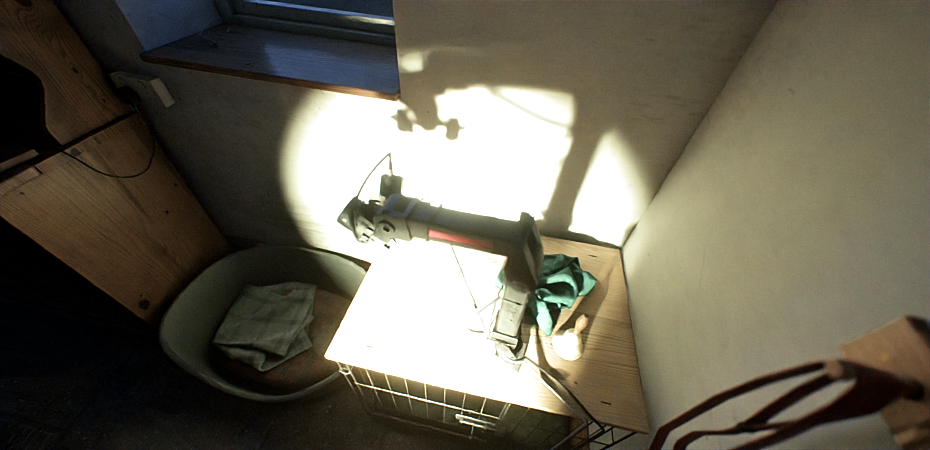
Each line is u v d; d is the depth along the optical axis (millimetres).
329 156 1125
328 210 1333
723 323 603
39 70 893
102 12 917
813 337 437
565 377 817
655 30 690
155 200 1246
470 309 932
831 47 491
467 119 923
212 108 1080
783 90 566
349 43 1126
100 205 1078
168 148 1263
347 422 1260
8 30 828
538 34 739
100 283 1119
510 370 812
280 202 1360
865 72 435
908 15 397
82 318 1410
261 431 1222
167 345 1189
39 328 1433
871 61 430
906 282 351
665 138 848
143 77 1023
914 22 389
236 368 1303
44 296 1332
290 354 1337
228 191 1378
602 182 979
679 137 838
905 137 376
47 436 1171
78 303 1309
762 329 518
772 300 509
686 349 694
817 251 453
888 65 408
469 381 796
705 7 648
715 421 578
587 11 691
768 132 582
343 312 1487
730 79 719
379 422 1266
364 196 1232
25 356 1351
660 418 739
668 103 786
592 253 1109
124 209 1149
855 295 397
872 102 419
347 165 1138
